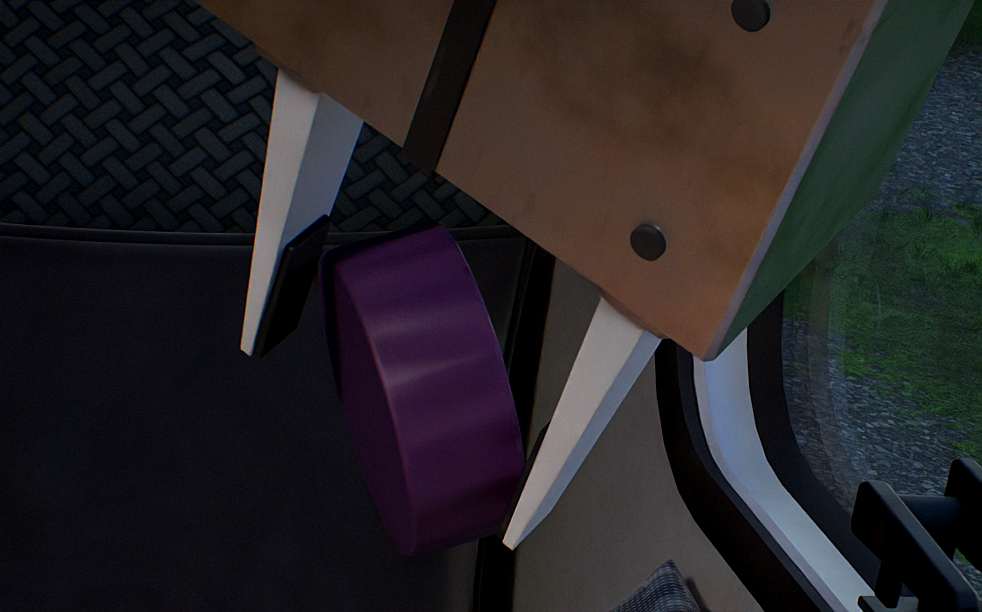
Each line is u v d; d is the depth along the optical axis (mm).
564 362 1257
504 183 466
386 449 555
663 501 1133
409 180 1237
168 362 1153
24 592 1132
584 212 460
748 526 1043
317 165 527
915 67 462
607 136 448
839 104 424
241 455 1168
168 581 1155
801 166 432
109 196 1191
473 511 554
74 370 1138
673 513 1122
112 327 1145
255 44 504
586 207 459
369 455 579
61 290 1138
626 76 440
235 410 1166
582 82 445
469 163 467
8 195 1176
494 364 542
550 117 453
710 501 1073
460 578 1217
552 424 522
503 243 1230
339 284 554
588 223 460
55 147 1178
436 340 542
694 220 448
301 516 1170
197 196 1205
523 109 455
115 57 1177
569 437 521
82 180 1185
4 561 1131
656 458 1143
